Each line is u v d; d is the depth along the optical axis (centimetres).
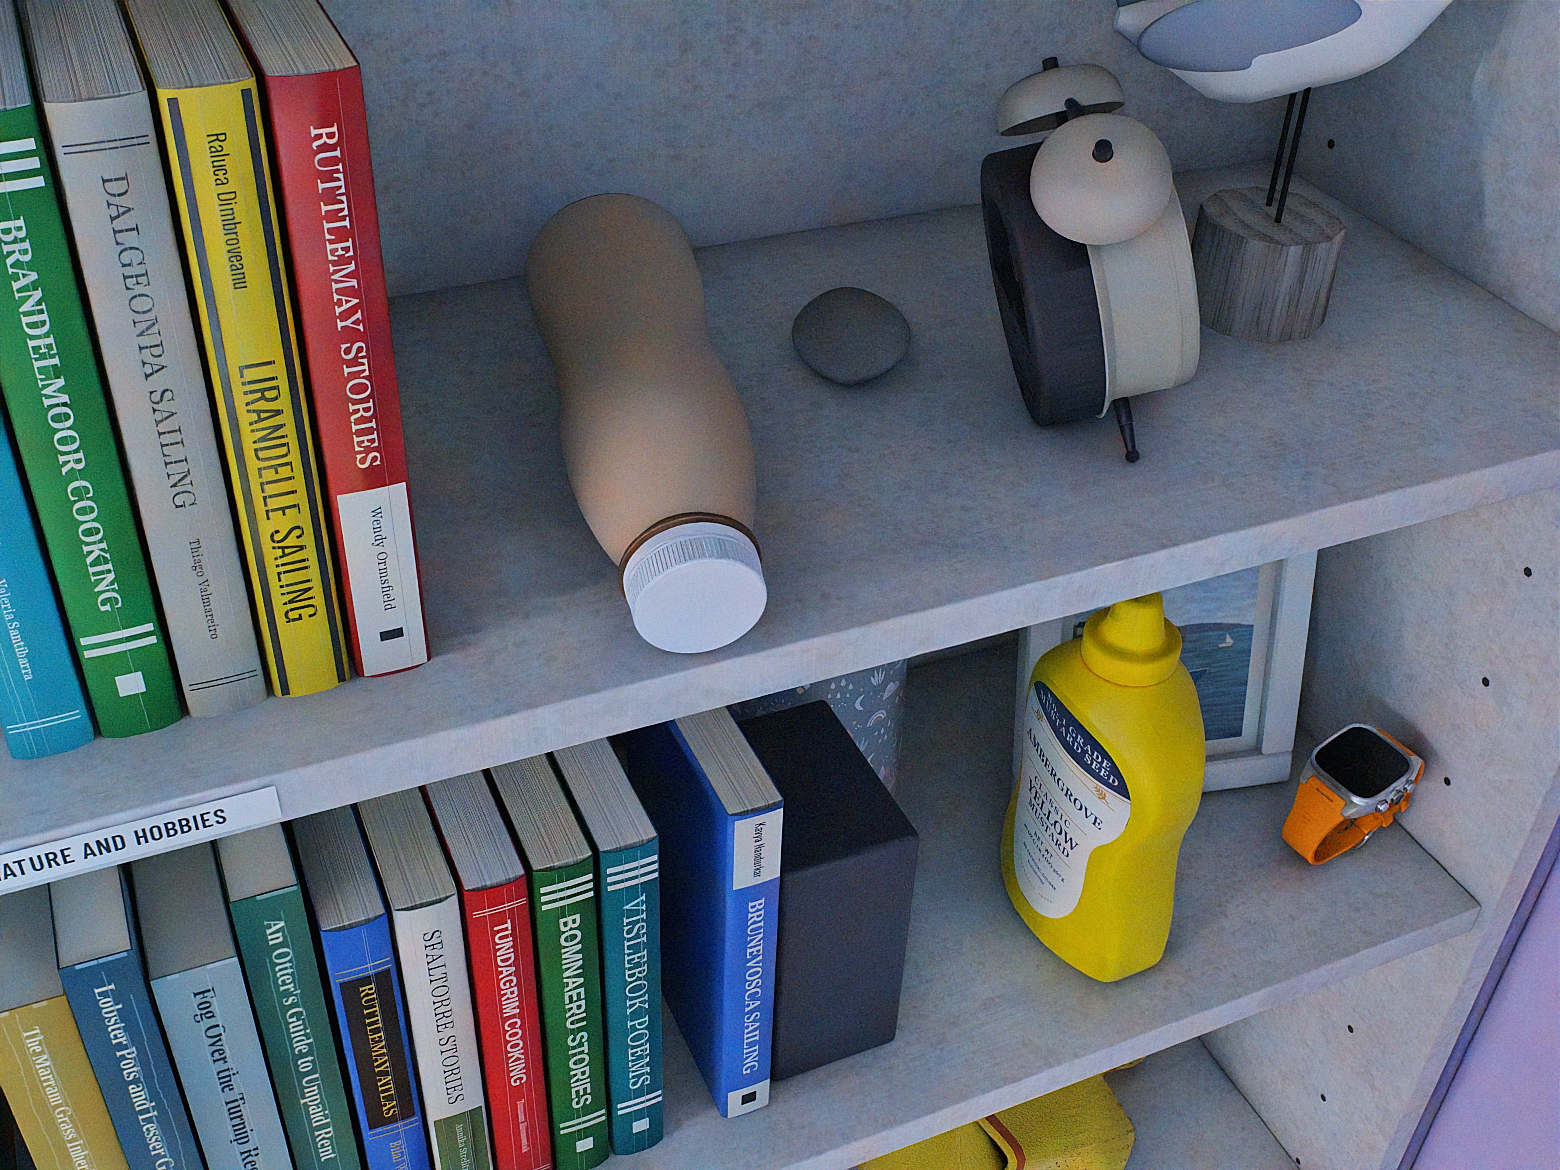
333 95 37.4
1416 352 65.6
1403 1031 86.9
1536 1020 85.7
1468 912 78.9
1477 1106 91.4
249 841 53.2
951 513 55.2
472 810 57.3
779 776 66.1
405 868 55.0
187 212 37.7
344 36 59.8
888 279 69.1
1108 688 67.0
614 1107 64.7
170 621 43.8
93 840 42.8
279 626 45.1
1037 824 74.1
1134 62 74.9
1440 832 80.9
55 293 37.4
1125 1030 72.5
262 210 38.2
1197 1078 103.9
